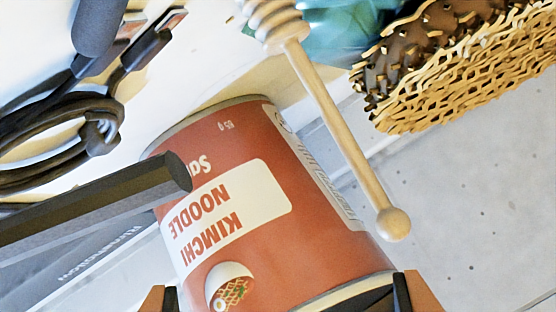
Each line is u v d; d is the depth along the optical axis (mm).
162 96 623
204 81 630
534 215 697
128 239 772
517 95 708
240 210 633
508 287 700
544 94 701
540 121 701
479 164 715
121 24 523
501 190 707
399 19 572
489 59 589
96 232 735
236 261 626
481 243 710
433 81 588
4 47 510
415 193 731
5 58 518
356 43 594
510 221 703
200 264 639
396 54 576
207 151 649
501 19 553
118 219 485
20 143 562
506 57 602
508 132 709
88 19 490
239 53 619
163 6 540
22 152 607
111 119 576
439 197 724
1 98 548
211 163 646
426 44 567
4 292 755
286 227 626
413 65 567
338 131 531
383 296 674
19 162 615
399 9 584
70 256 751
